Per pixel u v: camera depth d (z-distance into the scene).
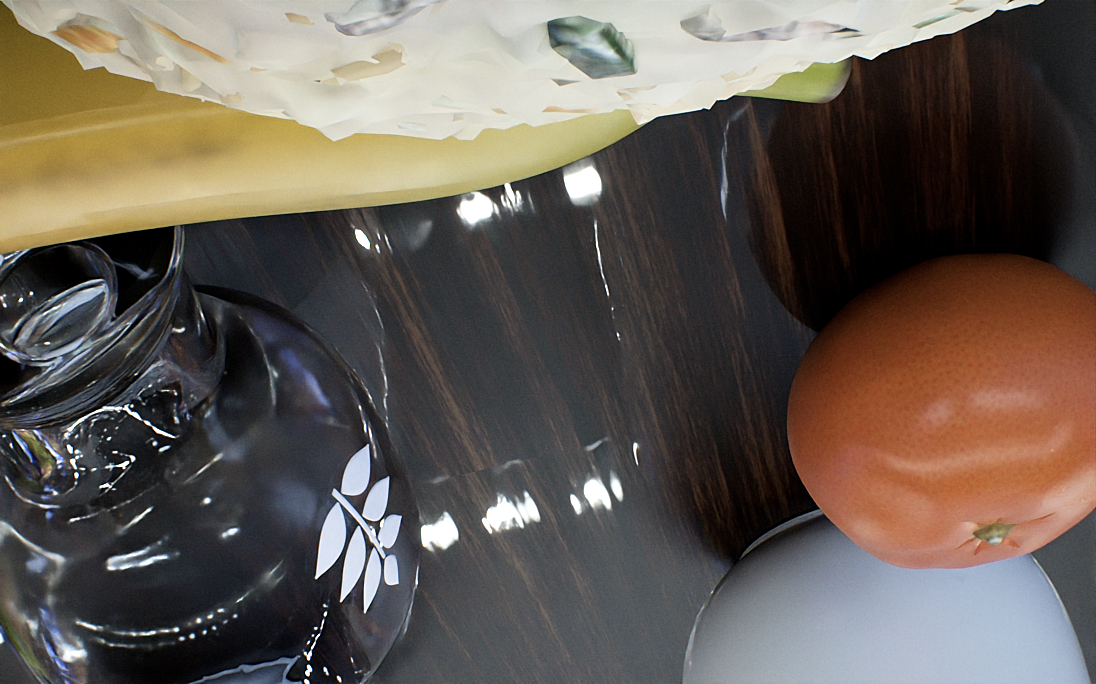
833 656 0.404
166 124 0.240
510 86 0.110
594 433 0.390
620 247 0.339
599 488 0.409
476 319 0.350
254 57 0.104
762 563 0.423
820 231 0.344
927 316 0.339
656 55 0.107
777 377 0.383
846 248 0.349
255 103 0.113
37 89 0.239
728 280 0.352
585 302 0.351
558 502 0.411
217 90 0.113
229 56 0.106
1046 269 0.346
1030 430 0.336
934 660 0.401
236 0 0.102
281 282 0.332
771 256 0.348
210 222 0.315
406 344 0.353
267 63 0.105
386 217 0.321
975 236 0.352
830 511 0.355
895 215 0.343
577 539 0.427
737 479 0.415
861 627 0.405
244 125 0.242
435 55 0.105
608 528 0.425
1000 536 0.352
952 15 0.123
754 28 0.104
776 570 0.419
